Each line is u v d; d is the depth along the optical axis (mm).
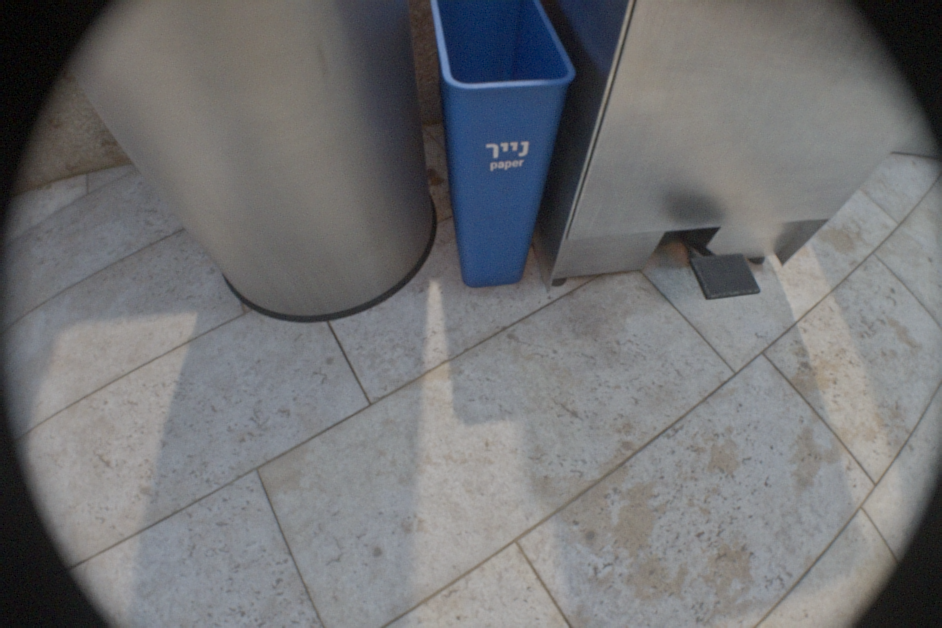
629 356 674
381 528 545
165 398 620
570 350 677
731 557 530
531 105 421
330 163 459
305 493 563
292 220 497
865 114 431
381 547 534
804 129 448
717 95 398
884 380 657
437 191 837
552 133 460
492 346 677
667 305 722
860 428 616
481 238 604
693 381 654
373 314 702
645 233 642
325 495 563
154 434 592
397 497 565
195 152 391
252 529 537
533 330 693
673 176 496
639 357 673
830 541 534
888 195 890
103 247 763
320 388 637
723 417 626
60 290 713
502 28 583
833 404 636
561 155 540
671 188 515
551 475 583
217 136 379
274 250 535
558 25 480
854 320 716
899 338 699
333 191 491
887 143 476
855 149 484
